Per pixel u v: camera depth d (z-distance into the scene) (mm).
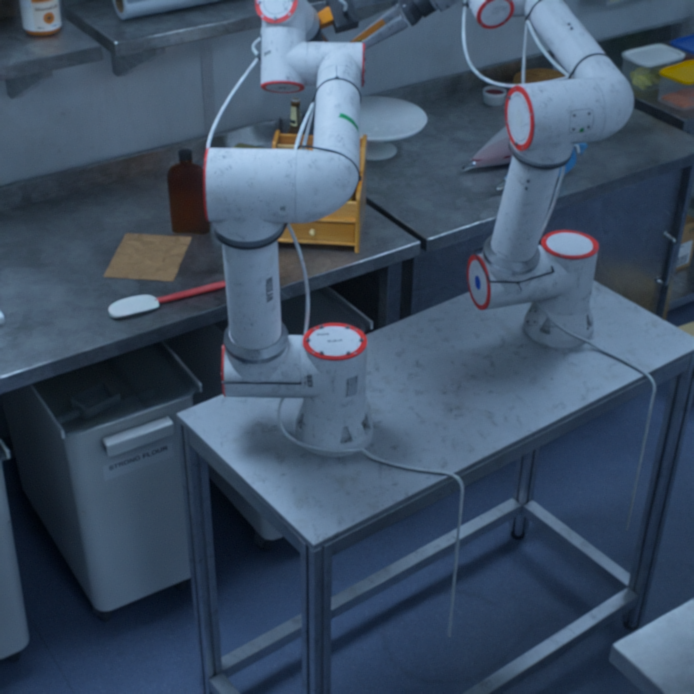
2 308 2586
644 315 2623
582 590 3141
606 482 3501
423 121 3196
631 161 3242
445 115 3479
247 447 2225
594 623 2864
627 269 3511
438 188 3091
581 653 2964
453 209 2996
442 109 3514
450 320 2594
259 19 2773
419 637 2999
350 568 3195
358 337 2159
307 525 2053
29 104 2880
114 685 2860
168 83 3066
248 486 2148
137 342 2526
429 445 2238
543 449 3623
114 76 2970
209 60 3098
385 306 2956
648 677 1778
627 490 3473
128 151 3098
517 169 2199
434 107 3526
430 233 2892
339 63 2095
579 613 3074
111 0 2829
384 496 2118
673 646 1827
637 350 2510
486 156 3168
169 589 3121
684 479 3517
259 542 3206
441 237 2891
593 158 3254
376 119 3202
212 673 2707
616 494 3457
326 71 2086
